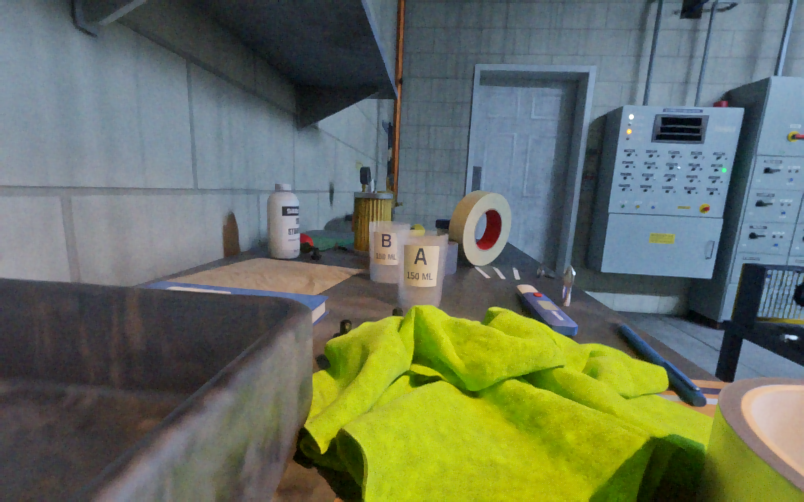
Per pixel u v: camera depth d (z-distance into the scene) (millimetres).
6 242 312
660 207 2841
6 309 199
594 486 151
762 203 2642
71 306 195
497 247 666
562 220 3355
